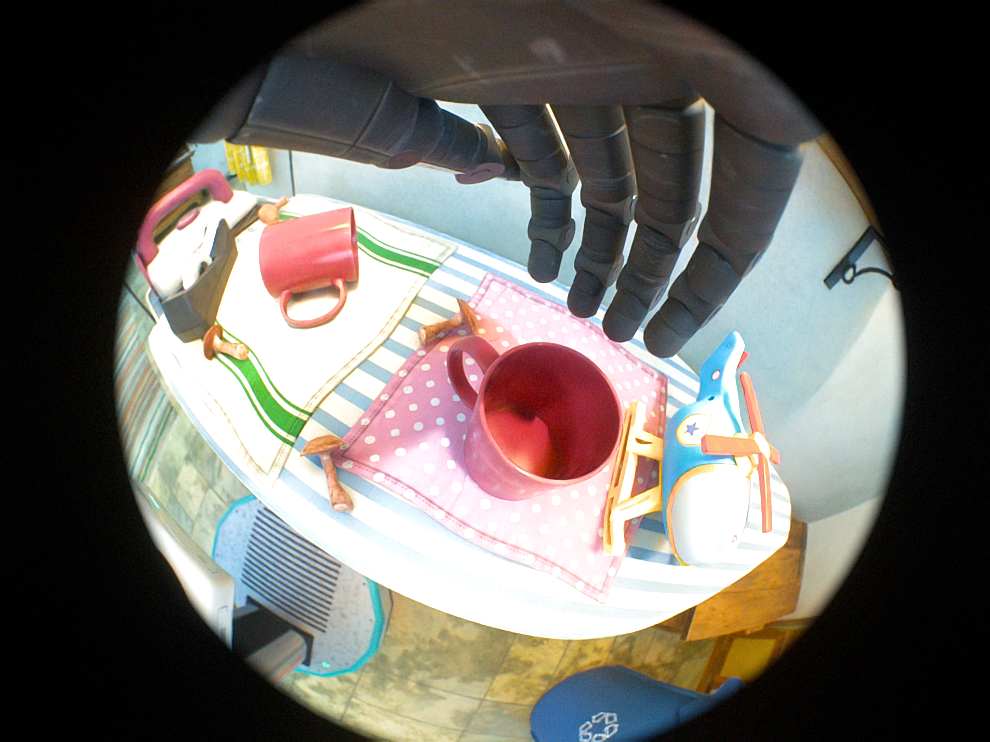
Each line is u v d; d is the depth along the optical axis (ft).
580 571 0.602
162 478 1.603
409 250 1.030
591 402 0.581
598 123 0.200
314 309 0.788
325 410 0.652
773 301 0.932
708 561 0.408
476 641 2.258
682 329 0.293
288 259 0.617
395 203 1.320
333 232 0.660
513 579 0.564
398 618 2.203
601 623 0.528
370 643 1.445
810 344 0.940
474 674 1.965
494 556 0.587
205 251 0.586
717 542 0.398
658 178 0.205
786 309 0.914
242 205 0.899
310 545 1.782
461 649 2.154
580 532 0.661
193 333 0.540
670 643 2.455
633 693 1.326
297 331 0.733
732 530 0.396
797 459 1.642
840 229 0.469
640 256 0.339
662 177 0.200
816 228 0.562
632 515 0.616
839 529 1.862
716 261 0.215
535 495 0.537
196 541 1.529
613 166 0.261
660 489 0.602
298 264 0.642
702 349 1.355
